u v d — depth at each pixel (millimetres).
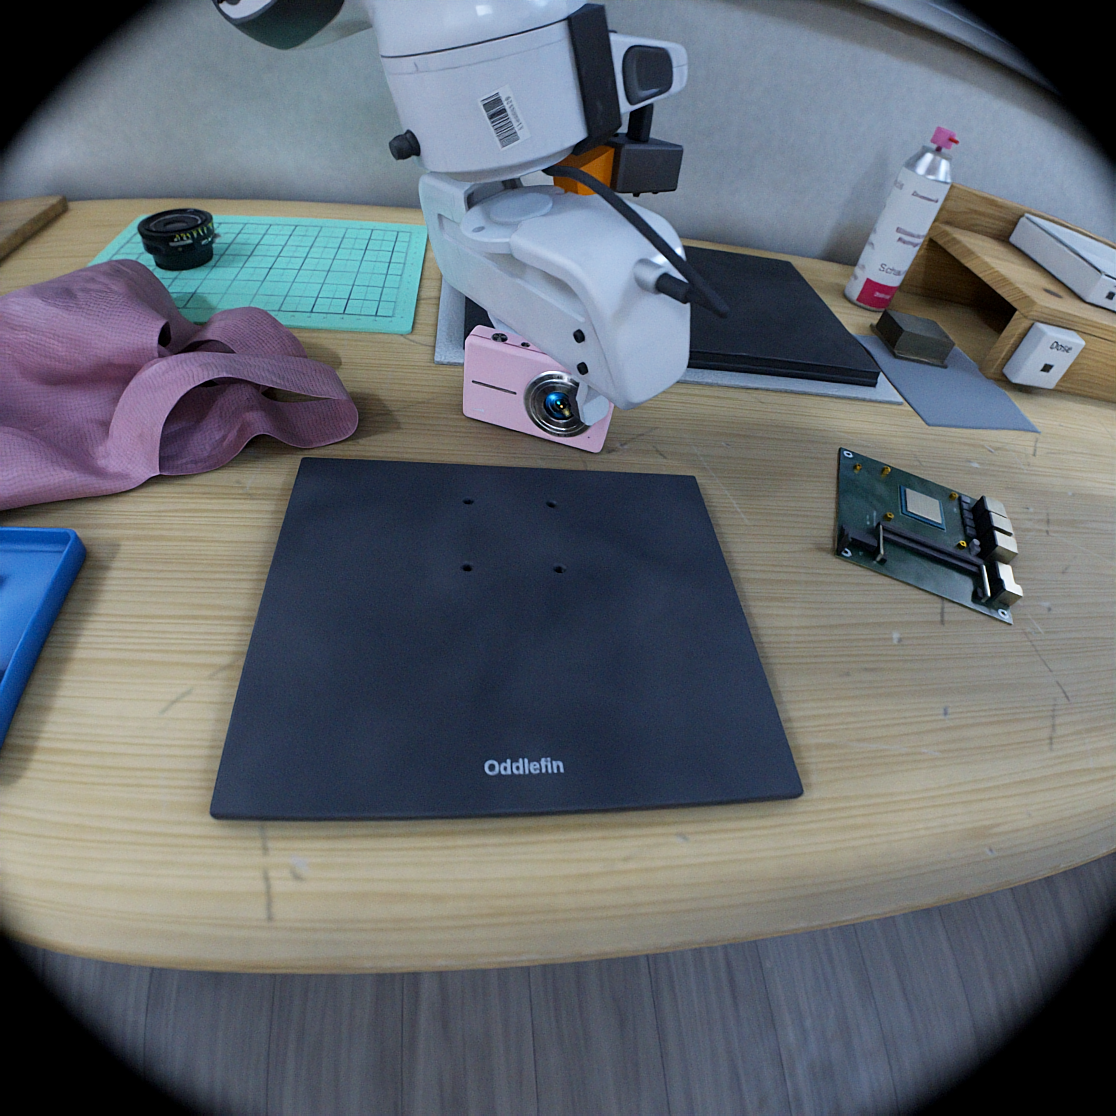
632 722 254
